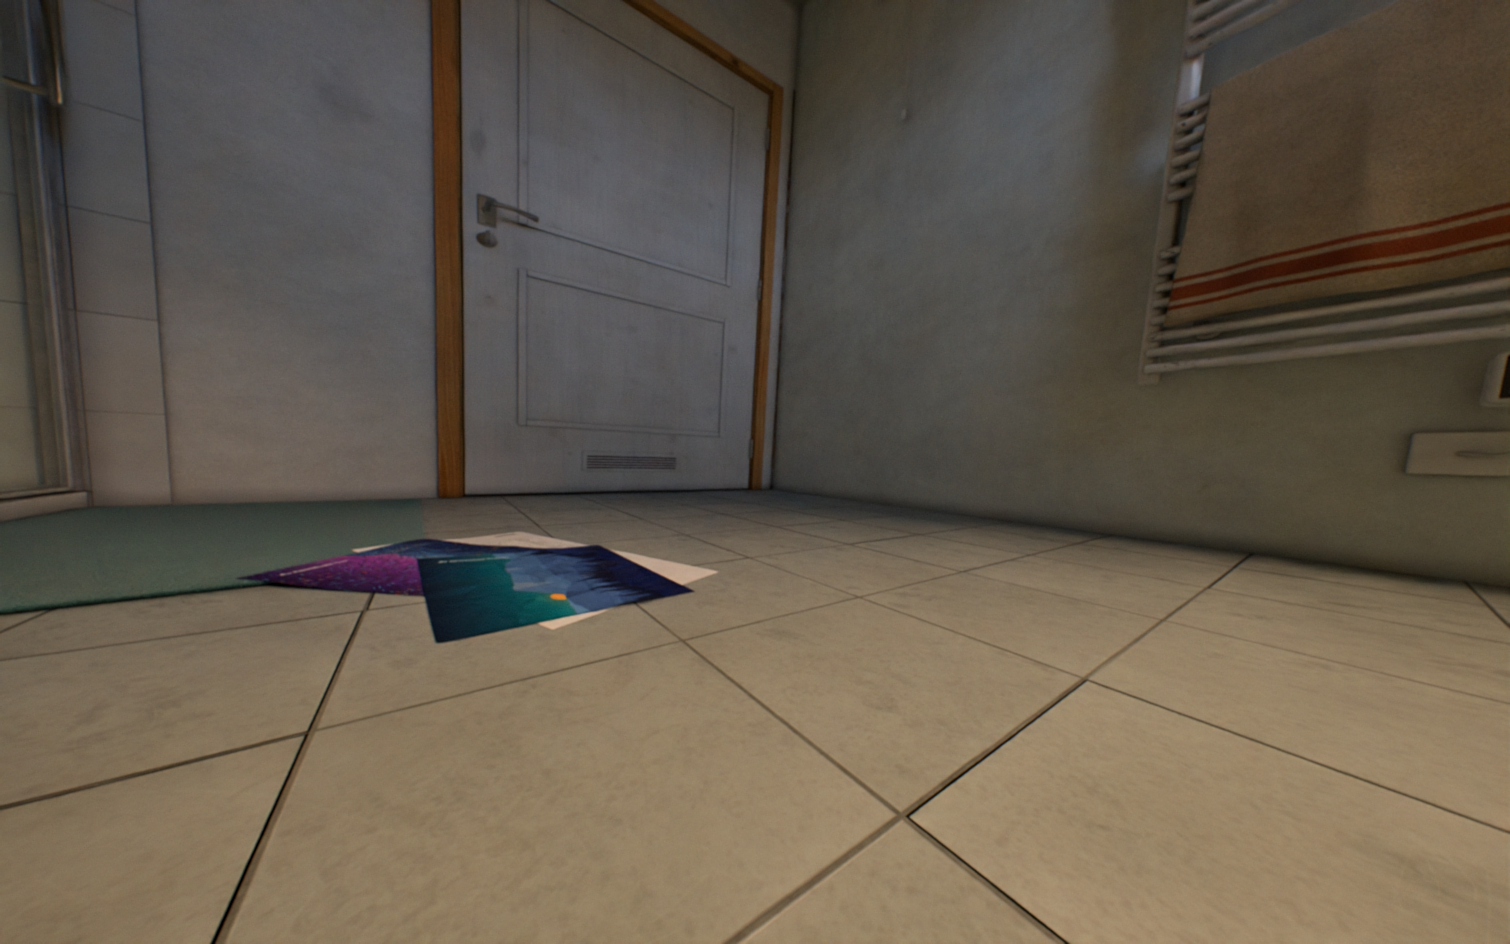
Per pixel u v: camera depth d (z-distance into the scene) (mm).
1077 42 978
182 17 877
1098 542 833
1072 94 987
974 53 1164
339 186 1031
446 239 1146
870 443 1458
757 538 763
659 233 1487
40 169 781
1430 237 579
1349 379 692
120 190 852
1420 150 582
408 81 1081
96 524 677
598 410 1433
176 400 925
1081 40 972
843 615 403
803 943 130
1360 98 618
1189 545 832
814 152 1656
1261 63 761
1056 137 1013
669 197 1494
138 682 257
